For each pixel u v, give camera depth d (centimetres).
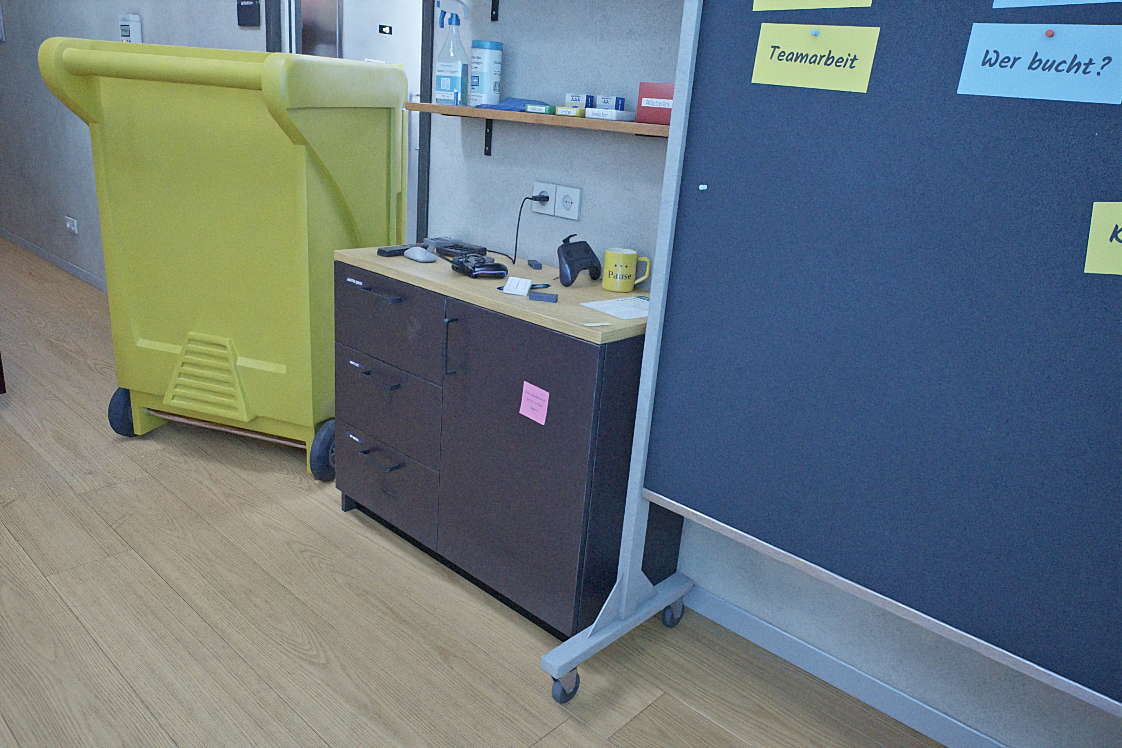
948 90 118.2
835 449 140.2
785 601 190.6
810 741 168.1
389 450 217.7
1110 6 103.6
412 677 177.1
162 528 227.0
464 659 184.1
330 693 170.4
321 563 216.6
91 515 230.6
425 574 215.6
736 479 155.2
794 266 139.5
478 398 188.6
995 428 121.8
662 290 157.5
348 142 241.4
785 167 137.5
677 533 206.3
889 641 174.6
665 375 162.5
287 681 172.8
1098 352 111.1
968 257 120.3
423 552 225.9
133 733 155.9
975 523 126.3
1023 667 124.7
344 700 168.8
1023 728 158.8
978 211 118.3
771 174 139.4
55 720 157.5
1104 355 110.7
